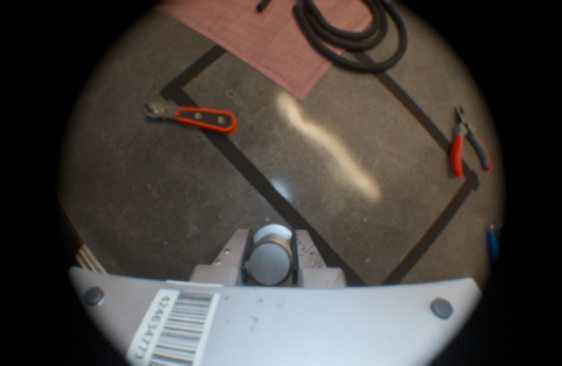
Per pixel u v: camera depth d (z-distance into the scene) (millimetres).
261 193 250
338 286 65
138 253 239
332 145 257
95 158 241
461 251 260
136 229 240
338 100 260
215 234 245
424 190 261
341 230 253
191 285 52
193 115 237
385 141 261
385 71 266
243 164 250
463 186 264
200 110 237
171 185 245
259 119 254
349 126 259
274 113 255
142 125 246
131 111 246
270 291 51
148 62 250
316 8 242
